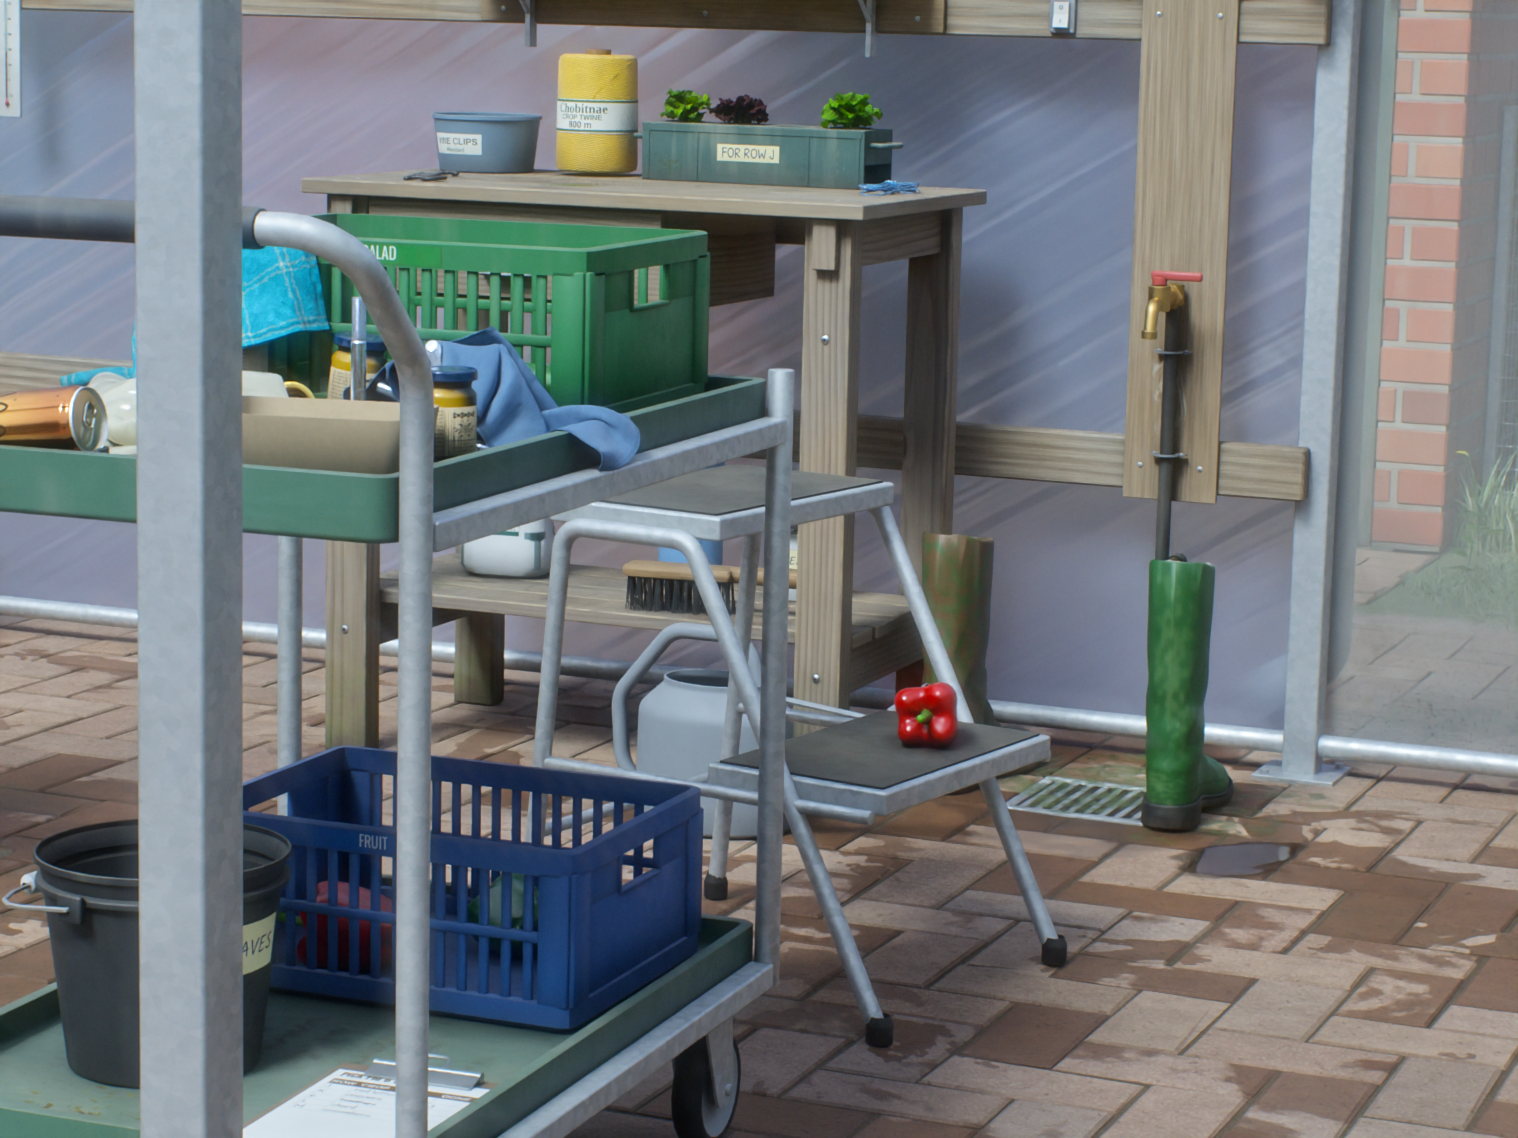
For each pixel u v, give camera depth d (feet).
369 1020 10.145
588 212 15.512
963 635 15.767
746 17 16.798
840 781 12.099
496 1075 9.658
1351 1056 12.053
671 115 16.604
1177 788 15.233
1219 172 15.998
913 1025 12.288
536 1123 9.296
